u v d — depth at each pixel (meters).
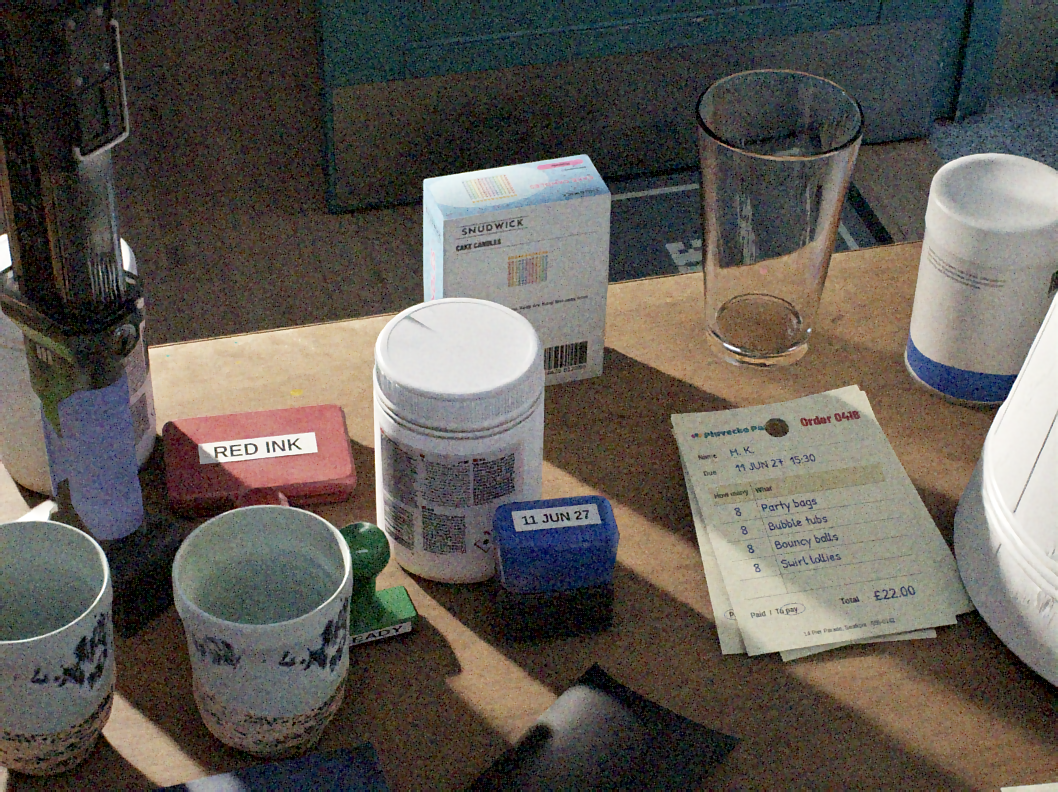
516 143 2.964
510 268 1.153
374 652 1.050
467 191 1.143
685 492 1.144
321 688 0.962
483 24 2.853
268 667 0.939
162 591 1.060
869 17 2.987
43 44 0.860
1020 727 1.020
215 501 1.114
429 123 2.910
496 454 1.035
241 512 0.979
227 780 0.965
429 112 2.900
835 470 1.124
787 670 1.046
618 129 2.992
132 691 1.028
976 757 1.005
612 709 0.988
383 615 1.052
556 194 1.142
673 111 2.997
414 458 1.037
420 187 2.968
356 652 1.050
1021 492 1.026
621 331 1.251
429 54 2.849
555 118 2.956
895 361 1.234
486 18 2.849
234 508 1.043
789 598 1.071
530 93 2.921
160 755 0.997
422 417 1.021
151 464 1.154
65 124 0.884
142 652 1.047
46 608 0.995
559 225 1.146
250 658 0.934
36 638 0.913
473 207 1.132
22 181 0.920
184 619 0.940
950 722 1.022
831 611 1.068
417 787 0.985
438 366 1.028
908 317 1.266
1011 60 3.211
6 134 0.910
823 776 0.994
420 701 1.026
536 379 1.035
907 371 1.227
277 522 0.984
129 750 0.999
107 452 1.002
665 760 0.970
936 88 3.087
